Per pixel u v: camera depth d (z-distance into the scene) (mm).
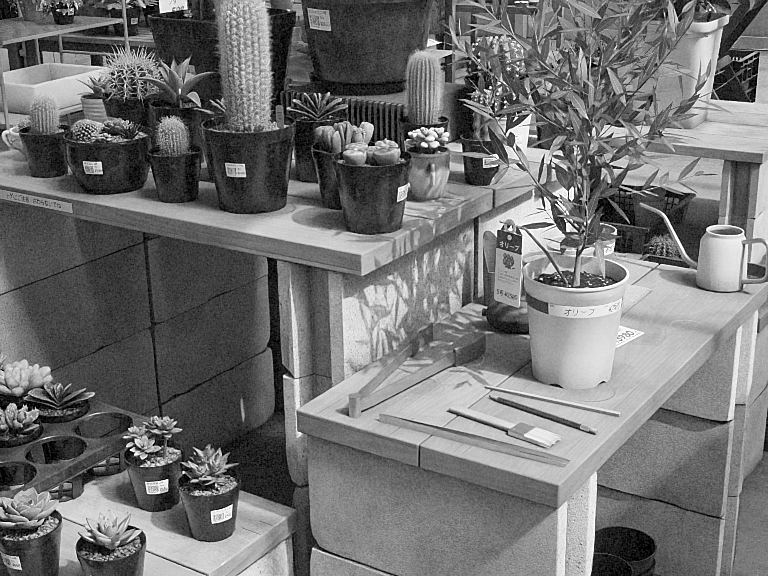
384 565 1659
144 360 2560
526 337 1875
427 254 1909
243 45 1807
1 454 1785
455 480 1543
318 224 1816
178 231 1866
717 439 2098
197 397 2724
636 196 4409
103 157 1955
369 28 2183
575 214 1579
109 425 2505
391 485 1607
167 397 2643
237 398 2849
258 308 2860
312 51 2273
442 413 1624
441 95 2043
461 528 1562
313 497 1696
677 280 2114
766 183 3932
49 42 4586
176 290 2600
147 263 2517
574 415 1612
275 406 3028
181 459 1751
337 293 1727
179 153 1930
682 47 4024
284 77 2504
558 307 1643
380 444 1576
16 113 3971
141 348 2545
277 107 1880
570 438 1549
